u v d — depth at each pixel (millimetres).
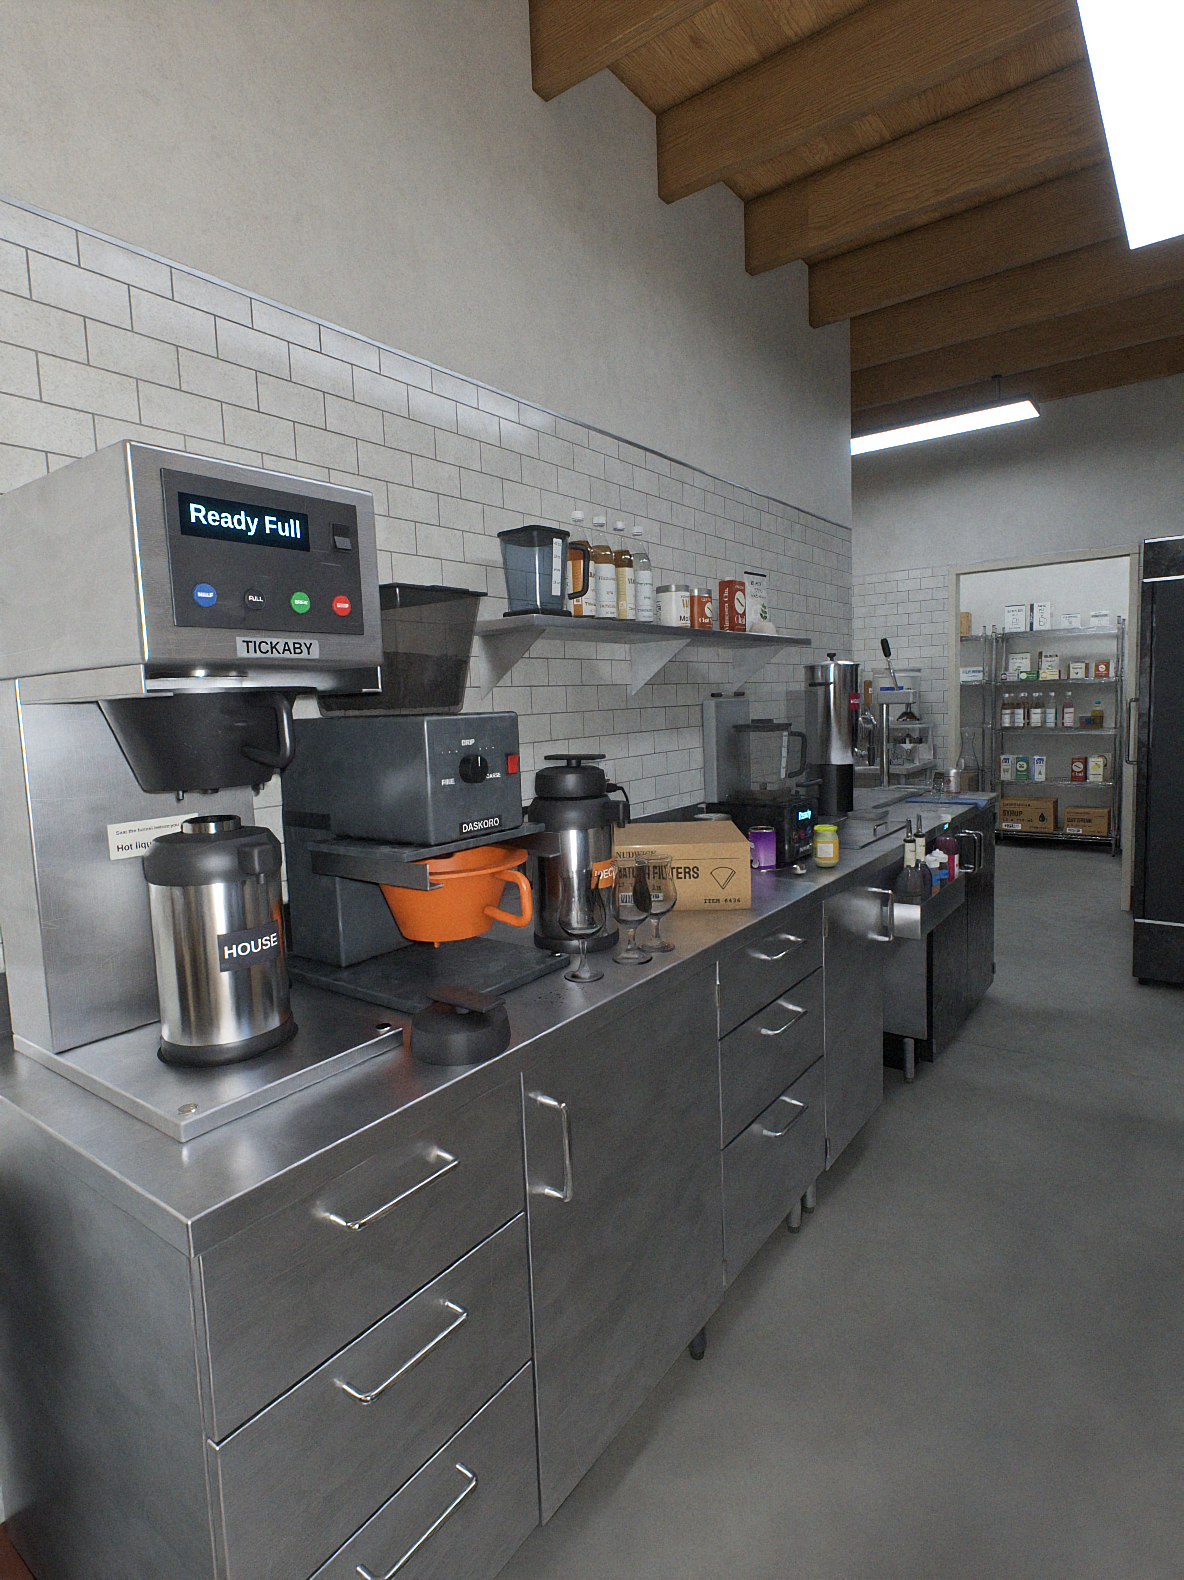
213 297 1514
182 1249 803
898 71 2213
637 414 2605
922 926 2427
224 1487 841
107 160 1366
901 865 2662
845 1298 1921
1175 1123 2620
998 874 6122
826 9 2252
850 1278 1985
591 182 2387
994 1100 2807
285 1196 876
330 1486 944
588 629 1999
